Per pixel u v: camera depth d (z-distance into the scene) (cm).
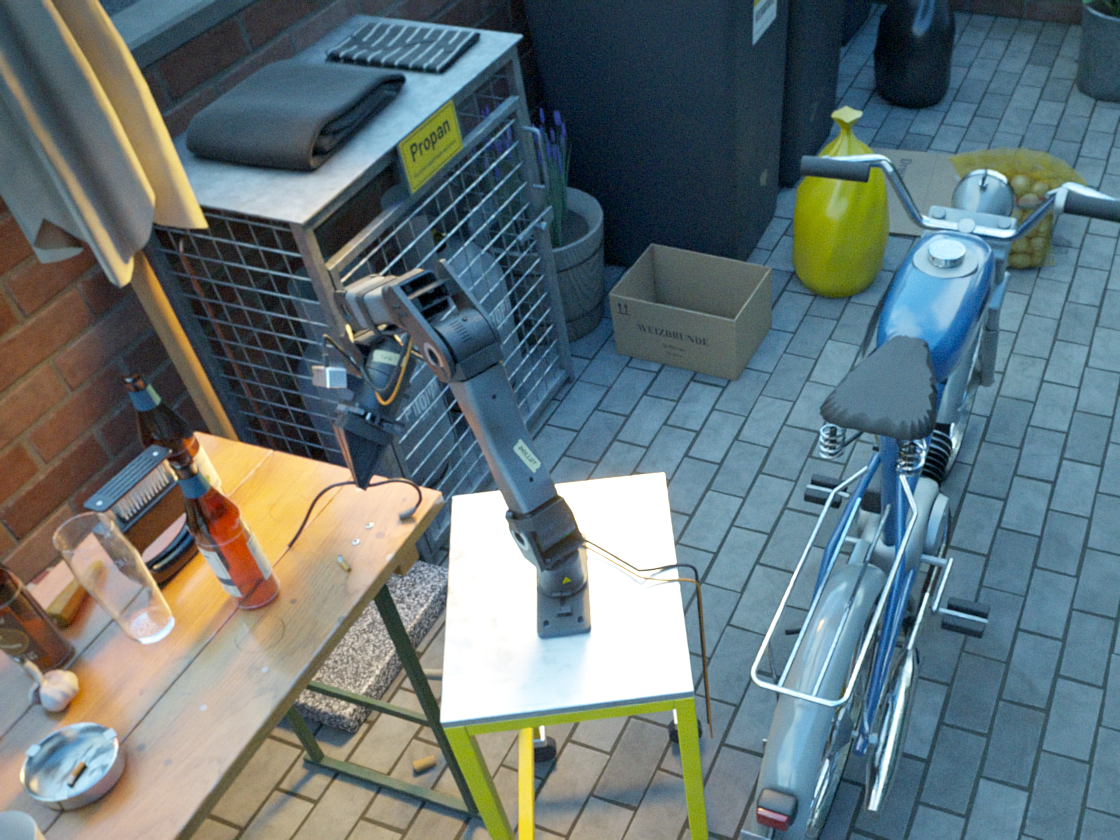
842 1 352.5
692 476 272.9
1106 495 263.3
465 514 159.9
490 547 155.2
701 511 264.5
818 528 168.4
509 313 268.4
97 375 202.1
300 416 258.8
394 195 249.9
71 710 135.1
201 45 205.0
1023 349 302.7
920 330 168.5
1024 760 214.5
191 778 127.8
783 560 252.7
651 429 285.5
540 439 284.3
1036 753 215.6
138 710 134.7
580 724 224.1
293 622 143.4
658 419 288.0
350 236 259.3
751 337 299.0
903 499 175.4
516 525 137.8
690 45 272.1
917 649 233.8
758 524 260.8
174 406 221.4
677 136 293.4
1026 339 305.7
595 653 141.7
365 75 206.4
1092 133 384.2
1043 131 386.6
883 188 304.6
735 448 279.3
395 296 123.3
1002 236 191.5
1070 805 207.5
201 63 206.0
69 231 156.1
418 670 173.0
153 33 194.4
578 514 159.1
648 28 272.3
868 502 202.7
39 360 189.7
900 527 175.8
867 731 177.5
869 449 277.1
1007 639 234.7
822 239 305.8
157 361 214.3
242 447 167.6
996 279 210.3
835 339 309.1
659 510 159.0
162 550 149.2
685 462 276.4
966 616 200.0
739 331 288.2
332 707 220.9
